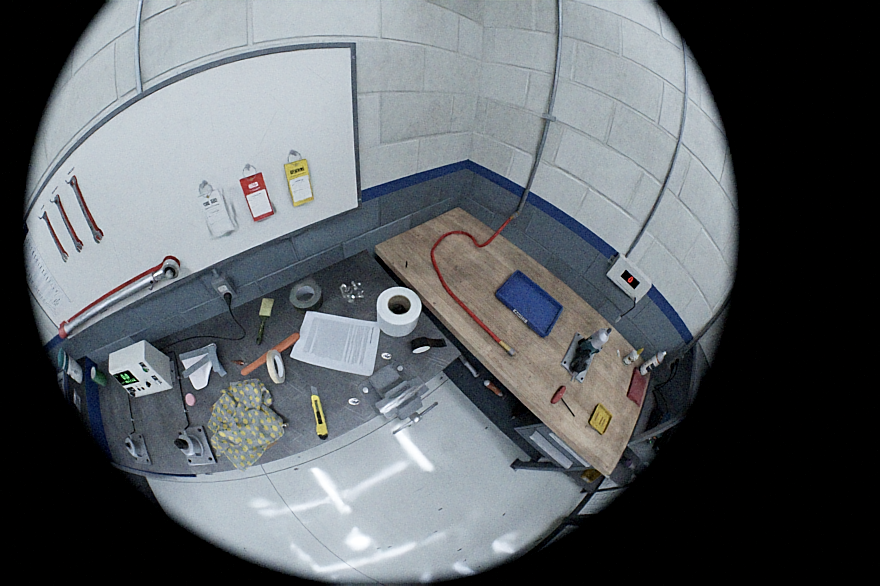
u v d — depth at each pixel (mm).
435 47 660
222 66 345
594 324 652
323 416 497
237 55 349
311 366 636
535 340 667
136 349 374
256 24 335
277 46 410
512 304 775
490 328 738
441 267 990
